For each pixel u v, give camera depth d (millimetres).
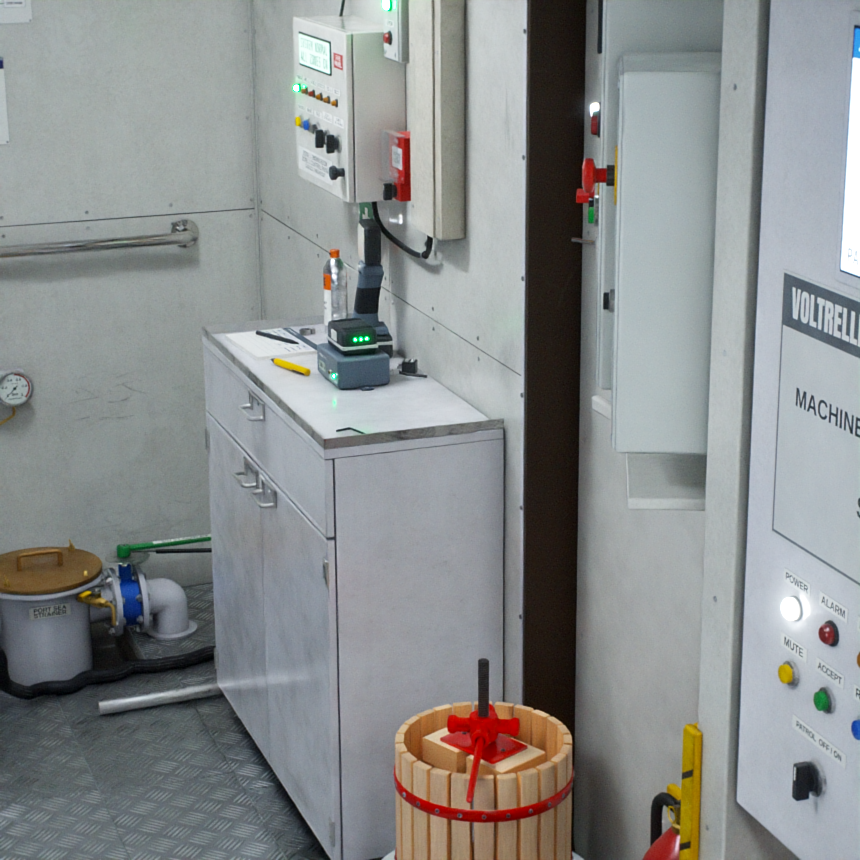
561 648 3835
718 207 2296
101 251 5187
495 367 3807
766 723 2338
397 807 3506
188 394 5378
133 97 5105
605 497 3624
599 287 2584
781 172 2167
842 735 2177
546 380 3663
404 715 3888
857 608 2118
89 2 5002
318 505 3755
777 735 2316
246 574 4357
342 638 3795
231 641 4564
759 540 2304
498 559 3865
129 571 5131
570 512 3759
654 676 3511
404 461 3737
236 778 4424
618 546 3594
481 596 3875
